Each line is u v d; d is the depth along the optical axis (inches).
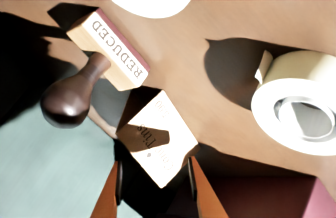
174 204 12.56
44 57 11.69
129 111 10.24
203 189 8.38
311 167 9.33
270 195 10.09
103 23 8.50
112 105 11.93
